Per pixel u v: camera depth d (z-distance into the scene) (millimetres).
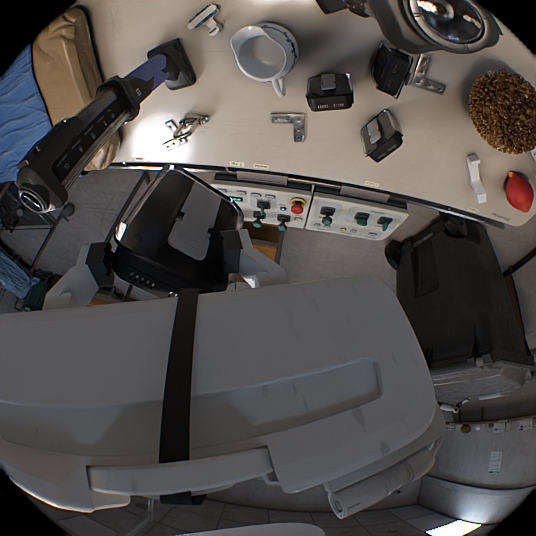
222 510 2512
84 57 271
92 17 216
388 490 66
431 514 2183
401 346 92
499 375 934
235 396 74
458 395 1412
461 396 1427
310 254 2273
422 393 80
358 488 67
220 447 61
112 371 68
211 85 381
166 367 73
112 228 1367
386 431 70
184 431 54
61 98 313
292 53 277
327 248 2156
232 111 426
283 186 596
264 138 474
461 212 580
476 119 277
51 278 4212
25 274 1533
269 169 544
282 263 2476
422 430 72
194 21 263
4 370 55
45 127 357
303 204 607
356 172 515
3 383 52
